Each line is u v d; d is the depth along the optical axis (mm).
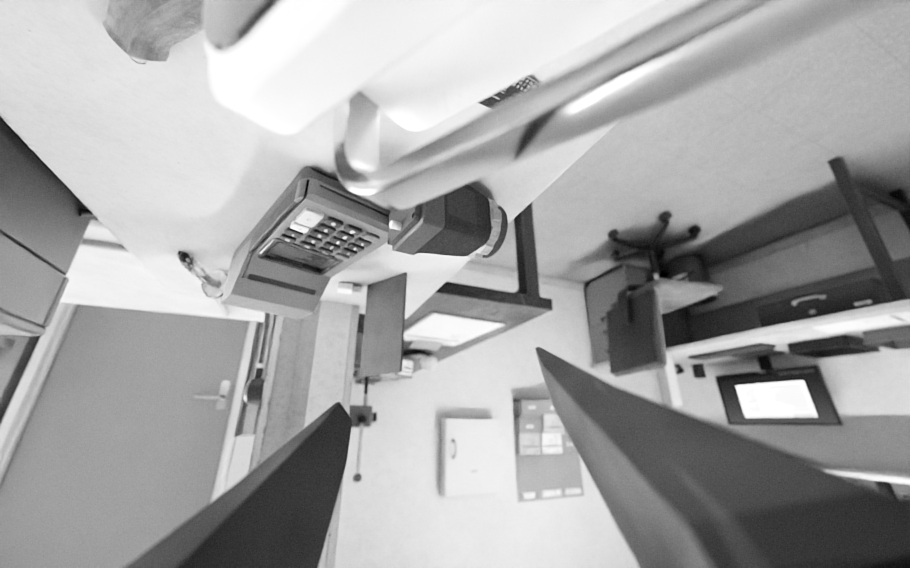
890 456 1865
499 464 2195
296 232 290
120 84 199
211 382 1893
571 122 60
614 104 57
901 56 1238
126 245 370
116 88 201
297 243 312
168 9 152
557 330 2838
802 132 1534
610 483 75
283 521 90
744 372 2309
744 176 1794
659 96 56
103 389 1712
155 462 1705
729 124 1485
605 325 2783
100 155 250
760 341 1962
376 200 82
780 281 2369
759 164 1713
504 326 1045
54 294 387
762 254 2478
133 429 1710
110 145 241
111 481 1628
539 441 2394
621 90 54
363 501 1904
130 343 1806
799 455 2169
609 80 52
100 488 1608
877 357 1946
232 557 76
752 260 2535
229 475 1056
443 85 89
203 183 278
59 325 1695
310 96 61
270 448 448
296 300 378
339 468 115
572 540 2327
